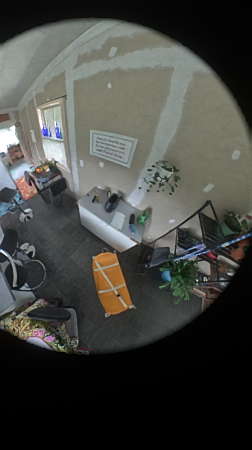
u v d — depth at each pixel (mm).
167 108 474
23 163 4002
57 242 1530
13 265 543
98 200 1224
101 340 454
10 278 602
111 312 570
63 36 346
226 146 316
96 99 764
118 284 770
